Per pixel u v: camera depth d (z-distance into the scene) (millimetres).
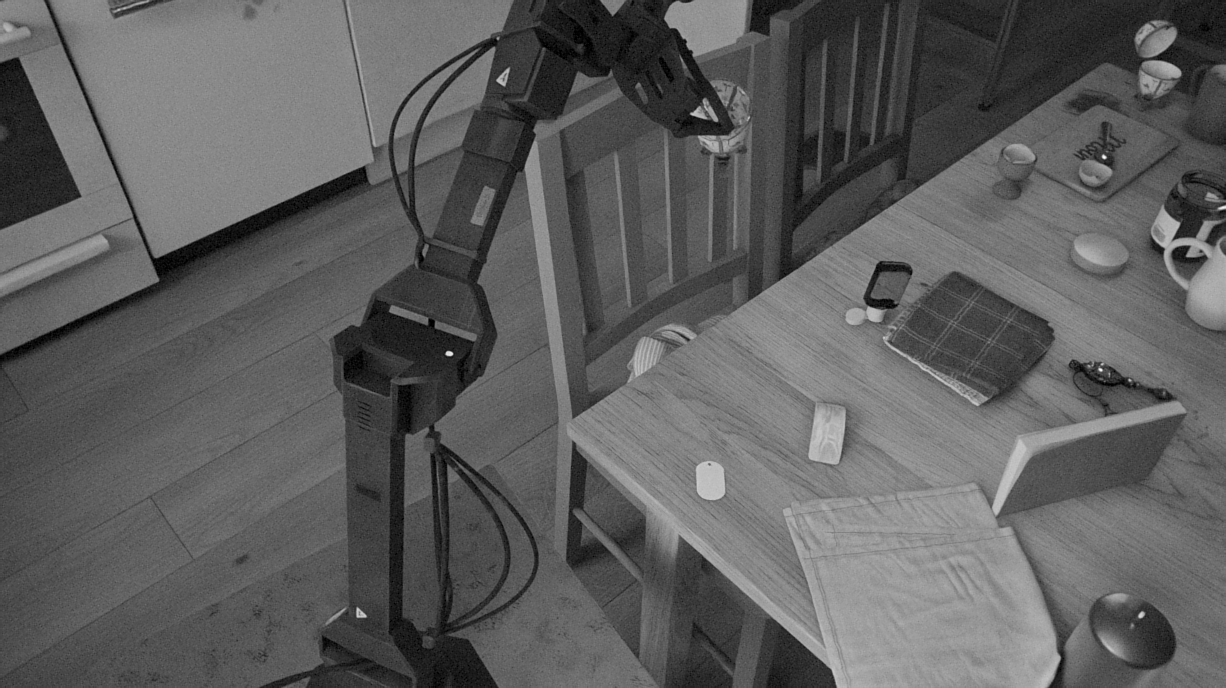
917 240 1301
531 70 735
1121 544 961
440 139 2727
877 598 911
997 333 1139
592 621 1037
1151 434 953
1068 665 816
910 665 863
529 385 2124
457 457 737
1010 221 1333
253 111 2221
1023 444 913
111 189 2076
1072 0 3489
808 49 1476
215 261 2414
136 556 1806
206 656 1003
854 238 1303
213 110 2153
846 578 926
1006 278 1247
